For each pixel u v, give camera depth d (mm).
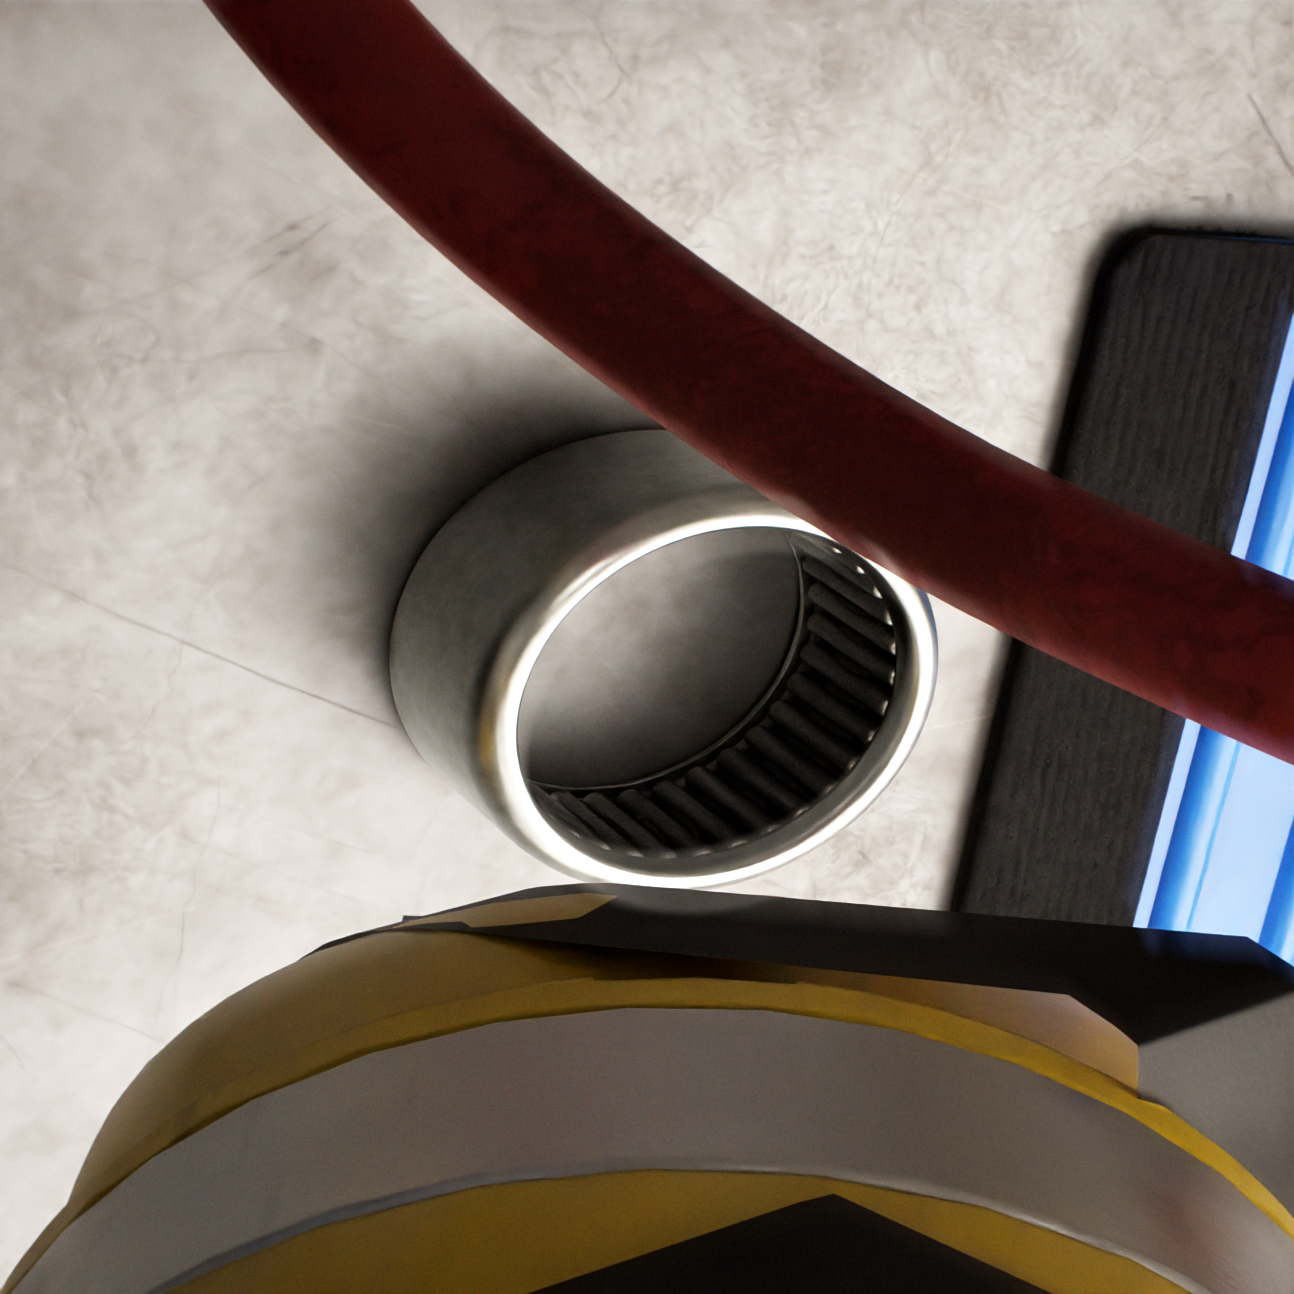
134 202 318
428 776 364
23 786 343
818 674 372
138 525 334
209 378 330
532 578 332
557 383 347
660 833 362
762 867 358
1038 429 376
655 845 358
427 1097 167
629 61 333
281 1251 156
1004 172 358
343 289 331
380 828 364
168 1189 171
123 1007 361
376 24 270
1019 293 366
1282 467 386
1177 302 371
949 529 245
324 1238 155
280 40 272
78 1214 179
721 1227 151
